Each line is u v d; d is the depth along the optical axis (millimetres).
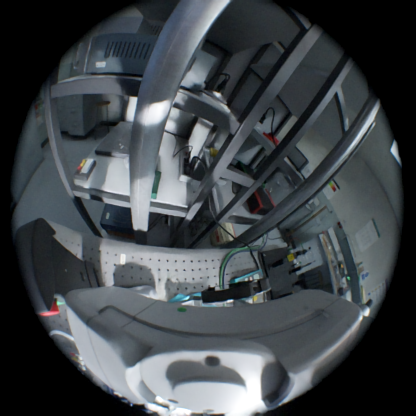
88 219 361
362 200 906
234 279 328
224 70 437
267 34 94
